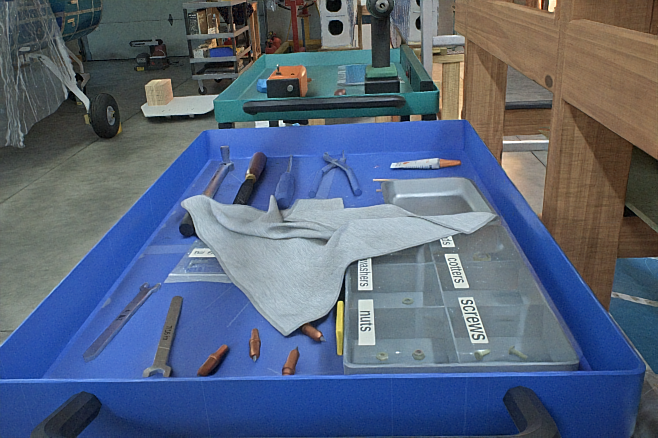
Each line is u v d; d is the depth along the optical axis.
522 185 3.162
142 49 9.058
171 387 0.406
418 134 1.039
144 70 7.946
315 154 1.060
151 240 0.757
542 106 1.358
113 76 7.592
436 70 6.705
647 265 1.196
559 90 0.698
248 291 0.605
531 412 0.355
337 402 0.404
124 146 4.343
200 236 0.739
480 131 1.355
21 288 2.381
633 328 0.926
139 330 0.564
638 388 0.390
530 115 1.374
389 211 0.729
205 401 0.409
